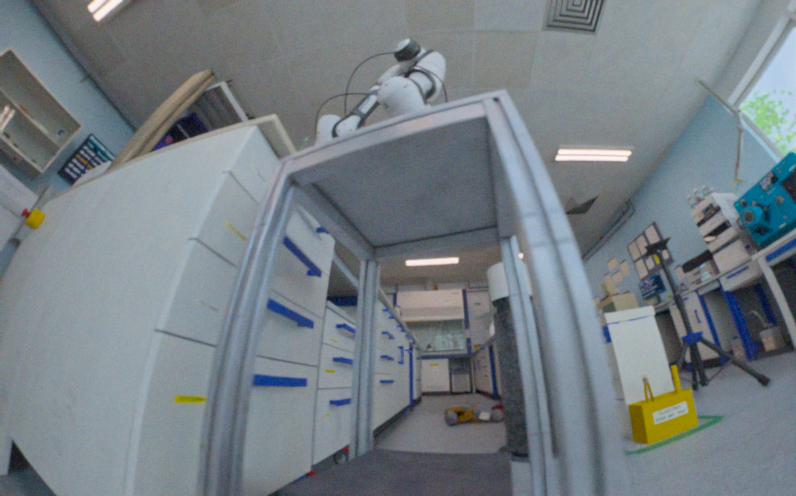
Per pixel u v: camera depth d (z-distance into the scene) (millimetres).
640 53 1787
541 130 2741
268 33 1732
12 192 418
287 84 2189
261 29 1690
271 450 416
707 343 1028
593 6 1525
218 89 965
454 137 350
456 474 283
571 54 1934
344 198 520
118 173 511
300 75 2125
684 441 566
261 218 362
